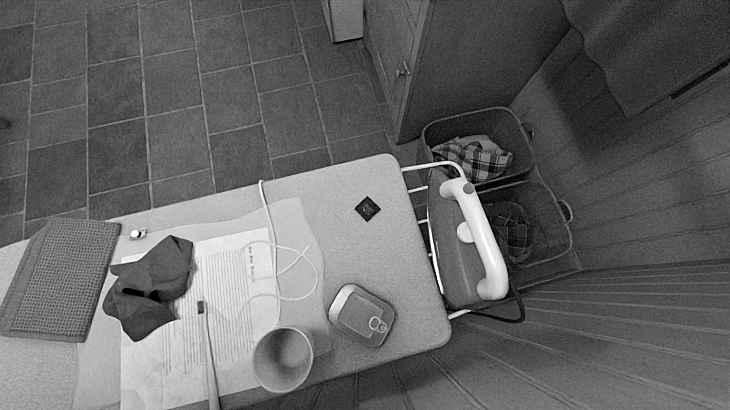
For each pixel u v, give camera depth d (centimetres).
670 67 49.9
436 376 51.1
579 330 53.9
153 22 178.4
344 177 58.8
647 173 91.5
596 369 37.8
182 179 150.8
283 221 56.0
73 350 49.3
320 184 58.3
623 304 62.7
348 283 51.0
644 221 96.2
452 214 51.6
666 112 82.4
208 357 48.5
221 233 55.2
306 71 170.5
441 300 52.8
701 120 75.1
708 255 81.0
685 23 46.2
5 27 175.8
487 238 43.5
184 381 48.3
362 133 160.0
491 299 45.2
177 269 50.7
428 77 109.5
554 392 35.6
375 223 56.3
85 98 163.1
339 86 168.0
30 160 152.2
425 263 54.4
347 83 168.7
